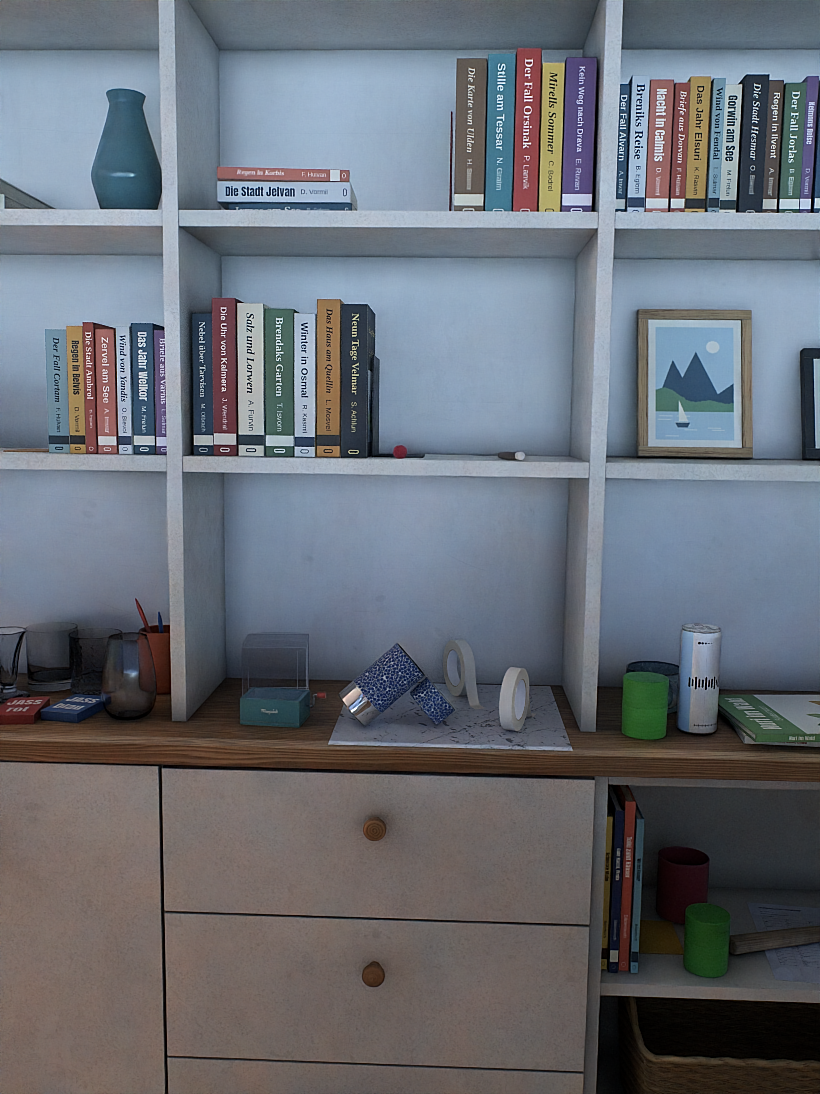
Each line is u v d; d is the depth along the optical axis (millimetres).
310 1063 1434
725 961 1457
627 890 1451
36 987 1436
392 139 1611
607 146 1351
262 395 1453
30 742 1384
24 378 1684
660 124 1387
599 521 1416
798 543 1666
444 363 1653
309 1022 1425
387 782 1375
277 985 1420
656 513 1670
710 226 1361
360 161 1617
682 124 1383
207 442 1470
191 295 1464
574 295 1630
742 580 1678
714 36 1519
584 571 1444
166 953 1421
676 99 1379
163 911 1424
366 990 1415
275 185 1420
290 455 1465
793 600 1679
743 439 1586
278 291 1649
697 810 1723
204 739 1399
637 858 1439
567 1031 1411
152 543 1712
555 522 1679
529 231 1395
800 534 1664
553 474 1412
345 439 1454
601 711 1560
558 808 1370
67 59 1616
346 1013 1421
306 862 1395
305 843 1391
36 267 1660
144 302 1660
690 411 1599
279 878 1399
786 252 1537
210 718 1497
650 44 1555
